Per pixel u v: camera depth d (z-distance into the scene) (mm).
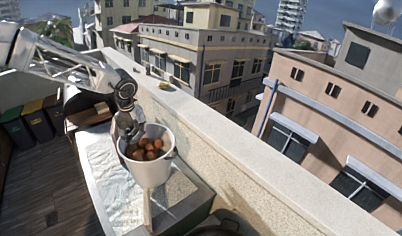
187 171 902
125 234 563
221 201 849
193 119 812
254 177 571
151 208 688
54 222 1050
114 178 792
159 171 711
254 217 671
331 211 417
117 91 427
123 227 586
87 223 1149
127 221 613
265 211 603
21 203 1066
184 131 902
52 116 1800
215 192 865
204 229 618
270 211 581
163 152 913
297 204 452
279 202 532
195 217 829
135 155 693
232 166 681
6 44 158
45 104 1681
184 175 875
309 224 445
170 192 775
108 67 390
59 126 1939
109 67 396
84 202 1313
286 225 531
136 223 614
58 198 1261
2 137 1337
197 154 875
